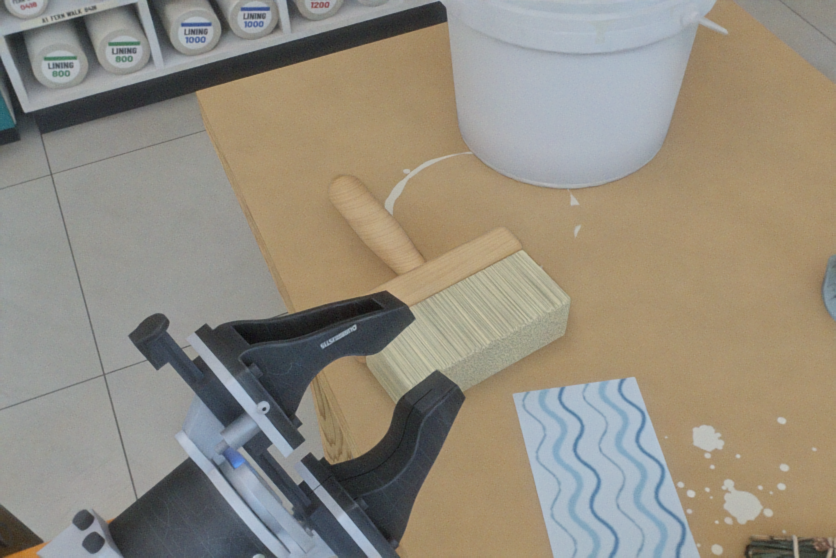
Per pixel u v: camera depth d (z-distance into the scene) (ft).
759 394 2.284
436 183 2.822
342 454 4.316
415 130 2.987
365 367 2.387
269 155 2.938
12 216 6.697
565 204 2.741
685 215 2.691
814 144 2.865
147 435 5.444
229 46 7.268
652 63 2.475
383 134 2.981
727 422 2.236
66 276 6.293
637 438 2.210
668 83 2.596
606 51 2.353
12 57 6.733
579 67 2.428
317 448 5.339
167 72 7.155
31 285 6.253
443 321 2.278
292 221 2.742
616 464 2.167
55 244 6.495
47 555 1.199
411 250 2.468
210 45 7.194
